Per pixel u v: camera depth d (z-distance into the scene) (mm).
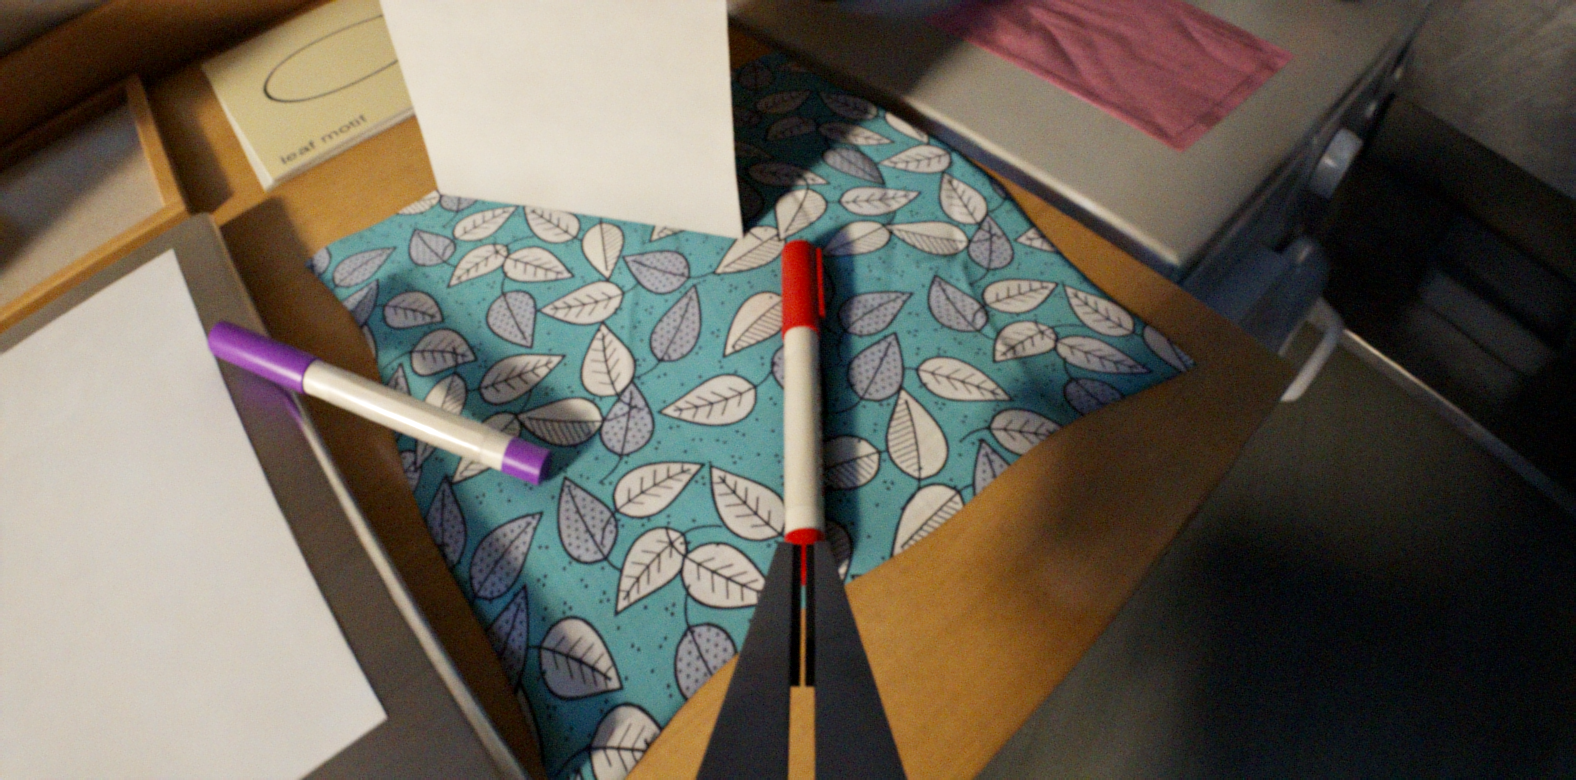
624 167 327
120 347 289
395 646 215
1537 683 972
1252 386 289
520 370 302
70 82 438
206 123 433
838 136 387
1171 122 414
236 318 298
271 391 274
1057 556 250
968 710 221
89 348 290
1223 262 421
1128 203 371
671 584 249
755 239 343
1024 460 273
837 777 121
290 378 265
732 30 459
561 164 335
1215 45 471
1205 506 1215
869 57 455
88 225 379
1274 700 1012
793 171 369
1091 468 270
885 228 346
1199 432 277
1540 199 1230
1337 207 1369
